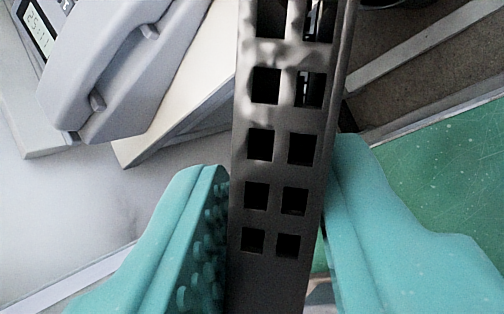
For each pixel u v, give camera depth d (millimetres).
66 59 253
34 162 387
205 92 288
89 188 418
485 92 620
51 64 267
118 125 320
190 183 60
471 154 158
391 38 857
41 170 389
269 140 80
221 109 507
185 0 240
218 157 582
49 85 274
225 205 63
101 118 299
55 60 262
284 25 81
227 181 71
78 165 418
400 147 179
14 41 395
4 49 385
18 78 384
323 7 82
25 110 376
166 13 249
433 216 177
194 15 252
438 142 166
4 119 382
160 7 239
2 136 375
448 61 787
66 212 391
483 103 151
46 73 274
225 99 366
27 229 360
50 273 360
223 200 65
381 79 901
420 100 850
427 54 813
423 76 831
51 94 275
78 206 402
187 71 297
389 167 186
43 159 394
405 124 729
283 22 76
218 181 64
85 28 239
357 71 810
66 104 269
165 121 341
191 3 241
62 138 392
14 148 378
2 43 386
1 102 373
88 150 433
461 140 159
